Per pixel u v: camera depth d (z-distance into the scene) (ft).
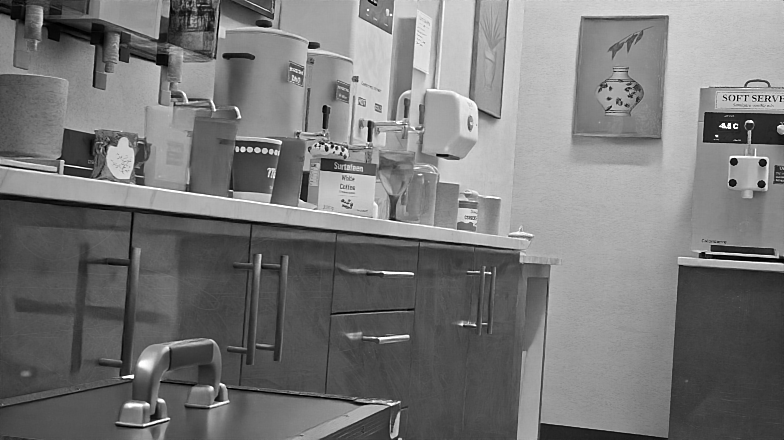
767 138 16.072
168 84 7.334
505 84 18.310
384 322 8.121
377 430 3.822
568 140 18.696
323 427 3.395
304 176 10.117
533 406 15.076
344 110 10.329
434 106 14.865
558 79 18.802
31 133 5.255
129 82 7.207
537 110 18.895
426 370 8.973
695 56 18.081
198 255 5.789
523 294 13.743
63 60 6.610
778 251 15.827
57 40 6.542
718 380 15.631
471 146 15.390
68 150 6.685
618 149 18.415
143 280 5.356
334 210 8.239
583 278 18.502
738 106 16.229
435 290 9.067
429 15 15.011
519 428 15.125
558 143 18.749
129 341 5.030
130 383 4.160
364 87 11.192
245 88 9.276
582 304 18.487
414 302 8.650
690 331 15.787
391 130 11.442
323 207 8.200
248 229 6.246
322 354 7.202
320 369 7.186
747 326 15.539
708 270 15.746
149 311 5.415
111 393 3.865
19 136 5.255
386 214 13.326
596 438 18.294
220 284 6.004
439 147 14.816
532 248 18.809
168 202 5.390
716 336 15.668
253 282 6.062
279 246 6.590
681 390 15.789
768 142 16.065
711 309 15.707
